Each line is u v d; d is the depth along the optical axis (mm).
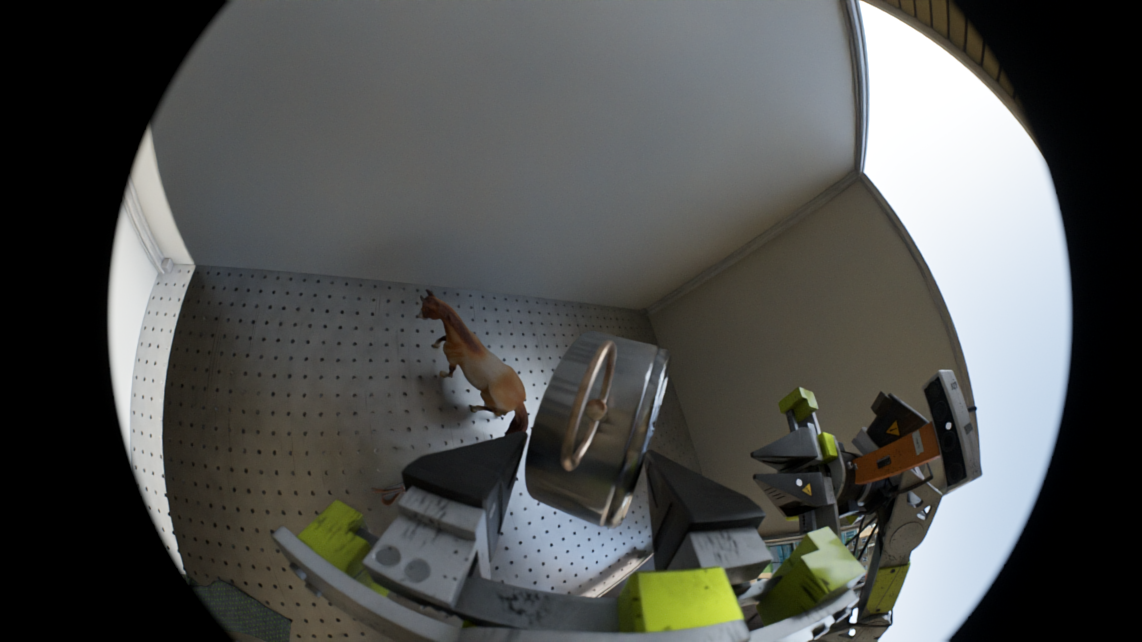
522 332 517
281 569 85
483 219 339
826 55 159
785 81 210
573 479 92
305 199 187
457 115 199
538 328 548
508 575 277
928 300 285
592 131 263
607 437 91
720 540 53
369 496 227
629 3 133
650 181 358
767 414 563
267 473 140
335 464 216
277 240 201
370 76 125
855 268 424
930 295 281
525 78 187
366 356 307
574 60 181
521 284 518
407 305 384
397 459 276
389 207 260
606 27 154
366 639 99
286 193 165
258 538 85
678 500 70
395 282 384
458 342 297
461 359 306
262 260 206
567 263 498
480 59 156
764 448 152
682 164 338
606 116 248
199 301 118
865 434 156
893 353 349
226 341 149
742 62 192
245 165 102
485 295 498
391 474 261
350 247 282
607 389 93
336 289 307
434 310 274
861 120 241
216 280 146
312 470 190
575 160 295
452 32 124
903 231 316
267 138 103
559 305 619
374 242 296
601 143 281
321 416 236
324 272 293
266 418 169
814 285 500
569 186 332
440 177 256
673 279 696
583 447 82
